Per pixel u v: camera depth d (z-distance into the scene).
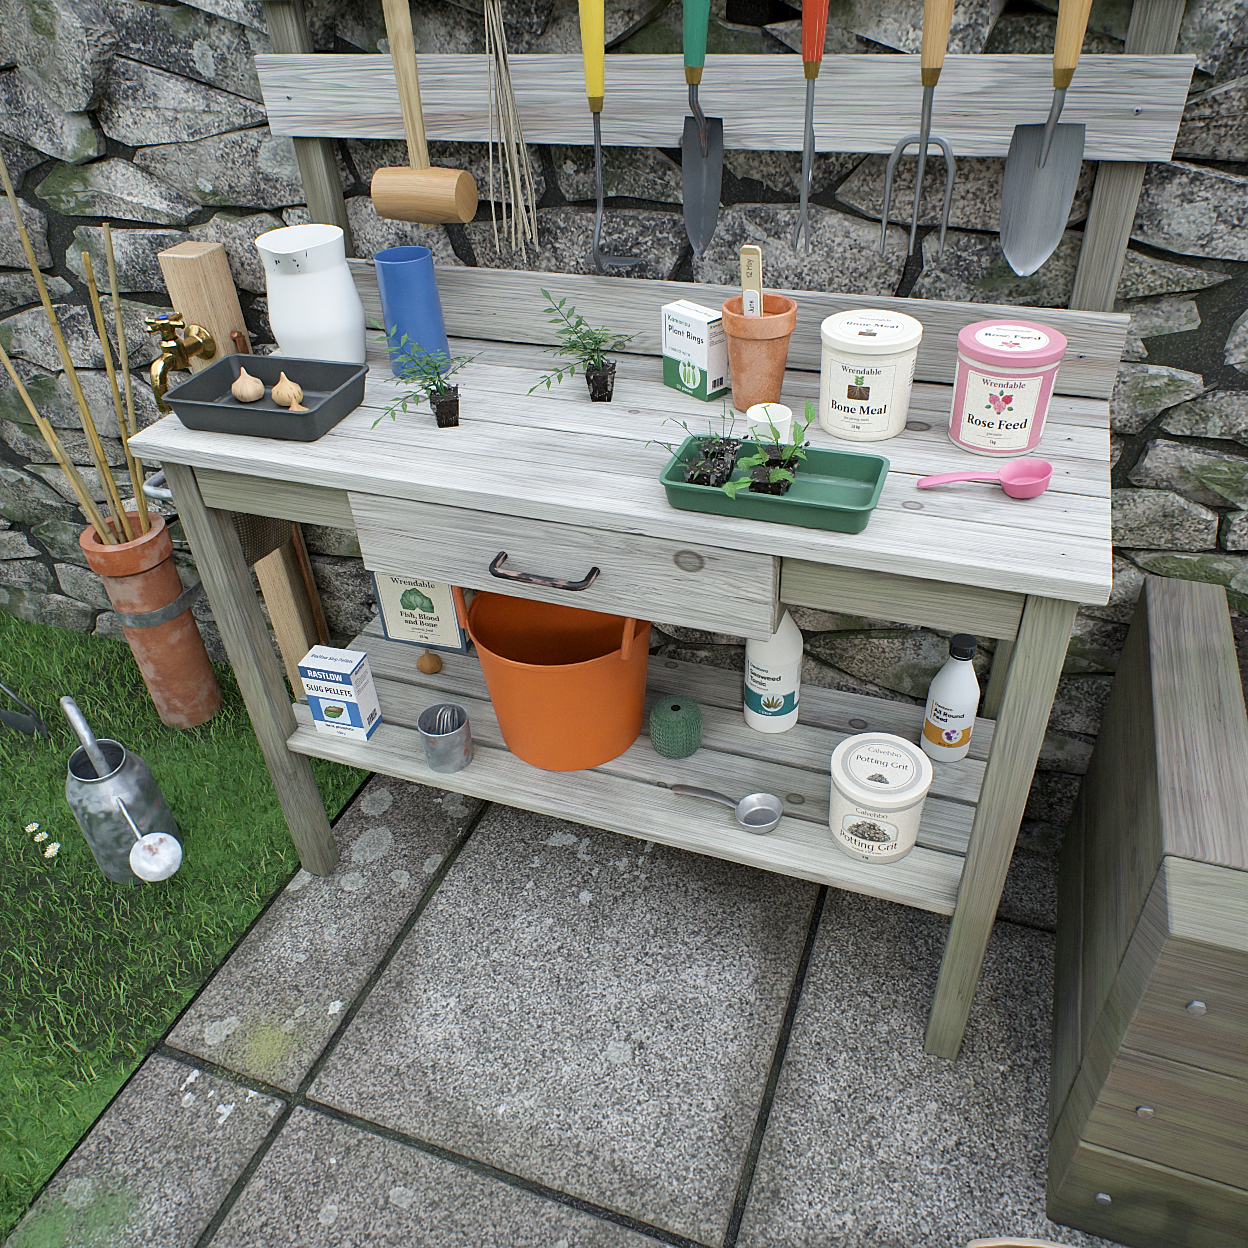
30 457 2.042
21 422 1.967
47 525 2.135
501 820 1.783
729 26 1.154
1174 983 0.929
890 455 1.105
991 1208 1.234
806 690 1.565
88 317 1.768
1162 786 1.034
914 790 1.223
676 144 1.191
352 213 1.452
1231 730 1.095
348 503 1.188
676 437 1.164
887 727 1.490
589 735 1.400
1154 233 1.122
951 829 1.327
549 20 1.211
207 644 2.180
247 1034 1.469
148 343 1.735
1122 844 1.163
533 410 1.241
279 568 1.820
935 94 1.070
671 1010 1.469
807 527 0.992
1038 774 1.610
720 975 1.512
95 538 1.818
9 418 1.964
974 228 1.174
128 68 1.437
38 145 1.565
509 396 1.278
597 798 1.400
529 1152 1.314
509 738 1.454
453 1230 1.241
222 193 1.509
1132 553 1.349
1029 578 0.914
